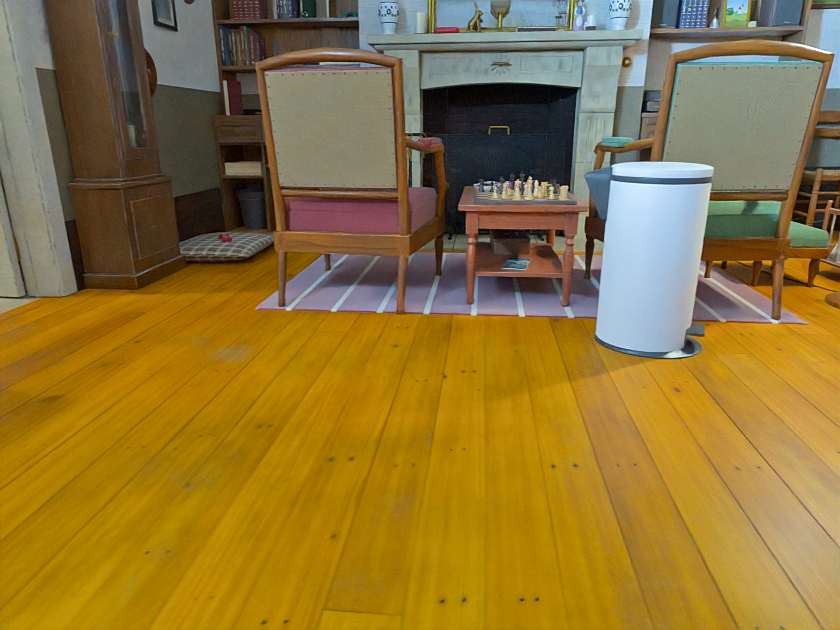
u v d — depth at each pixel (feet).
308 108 7.130
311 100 7.081
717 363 6.066
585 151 12.220
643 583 3.142
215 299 8.423
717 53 6.366
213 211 13.283
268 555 3.359
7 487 4.009
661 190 5.737
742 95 6.564
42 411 5.090
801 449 4.442
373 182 7.366
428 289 8.814
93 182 8.655
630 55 11.893
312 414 5.017
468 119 13.934
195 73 12.372
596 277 9.485
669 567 3.255
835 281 9.268
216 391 5.465
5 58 7.597
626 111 12.218
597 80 11.702
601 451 4.425
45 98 8.174
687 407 5.115
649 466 4.227
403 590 3.101
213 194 13.274
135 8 8.857
